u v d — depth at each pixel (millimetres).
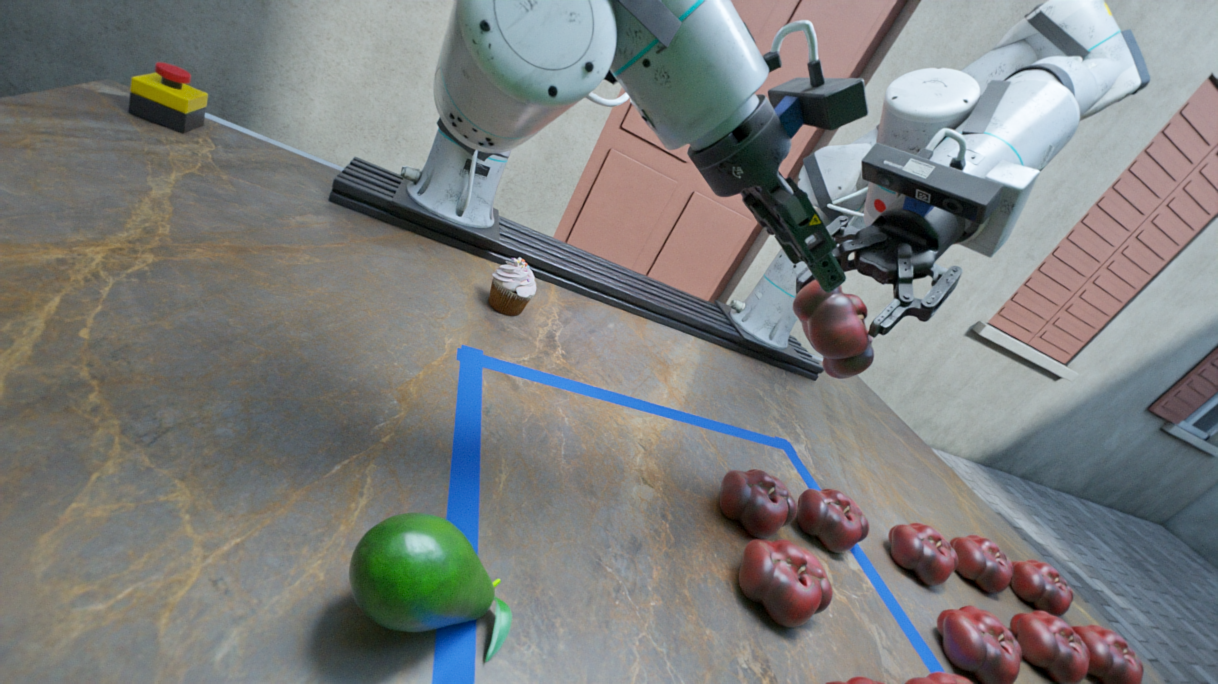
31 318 418
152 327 467
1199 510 5294
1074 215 2987
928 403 3599
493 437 562
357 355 567
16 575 285
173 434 394
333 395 502
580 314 946
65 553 303
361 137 2008
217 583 327
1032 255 3080
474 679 352
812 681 492
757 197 445
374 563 305
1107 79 750
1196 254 3384
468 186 873
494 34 304
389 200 858
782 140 411
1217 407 4710
